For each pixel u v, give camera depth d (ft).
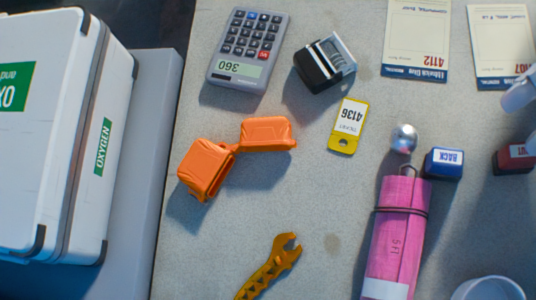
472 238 2.089
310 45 2.442
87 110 2.154
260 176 2.413
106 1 6.903
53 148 1.952
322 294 2.186
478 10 2.366
